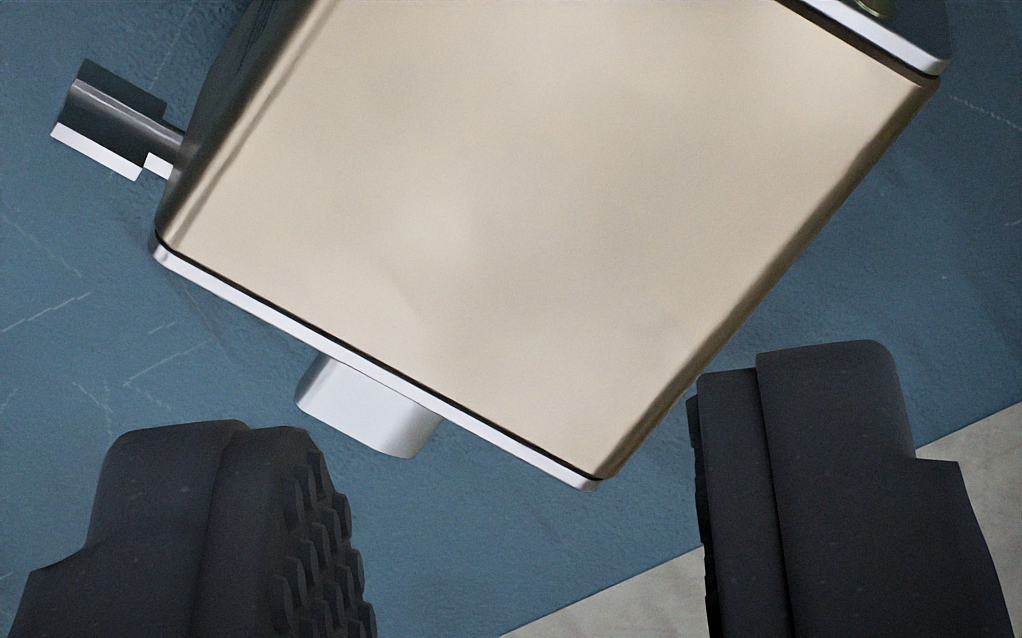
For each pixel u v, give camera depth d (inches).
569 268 8.10
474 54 7.74
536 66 7.74
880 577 4.69
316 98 7.89
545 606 10.38
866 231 9.29
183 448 5.48
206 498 5.30
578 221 8.01
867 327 9.50
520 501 10.11
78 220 9.66
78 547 10.50
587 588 10.30
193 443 5.50
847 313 9.48
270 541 5.21
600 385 8.32
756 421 5.24
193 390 10.01
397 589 10.42
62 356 10.00
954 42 8.85
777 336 9.57
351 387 9.07
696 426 5.47
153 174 9.51
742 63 7.65
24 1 9.19
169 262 8.29
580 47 7.69
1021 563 10.14
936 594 4.63
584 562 10.23
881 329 9.50
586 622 10.55
